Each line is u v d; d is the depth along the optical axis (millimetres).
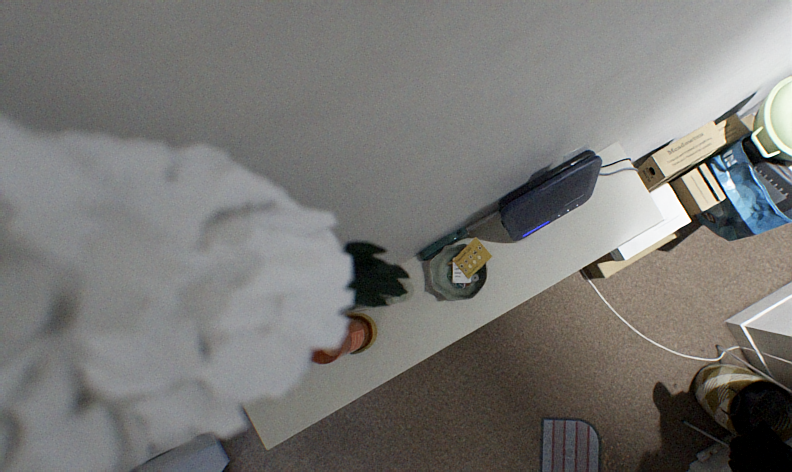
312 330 131
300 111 156
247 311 103
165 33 102
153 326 85
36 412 71
